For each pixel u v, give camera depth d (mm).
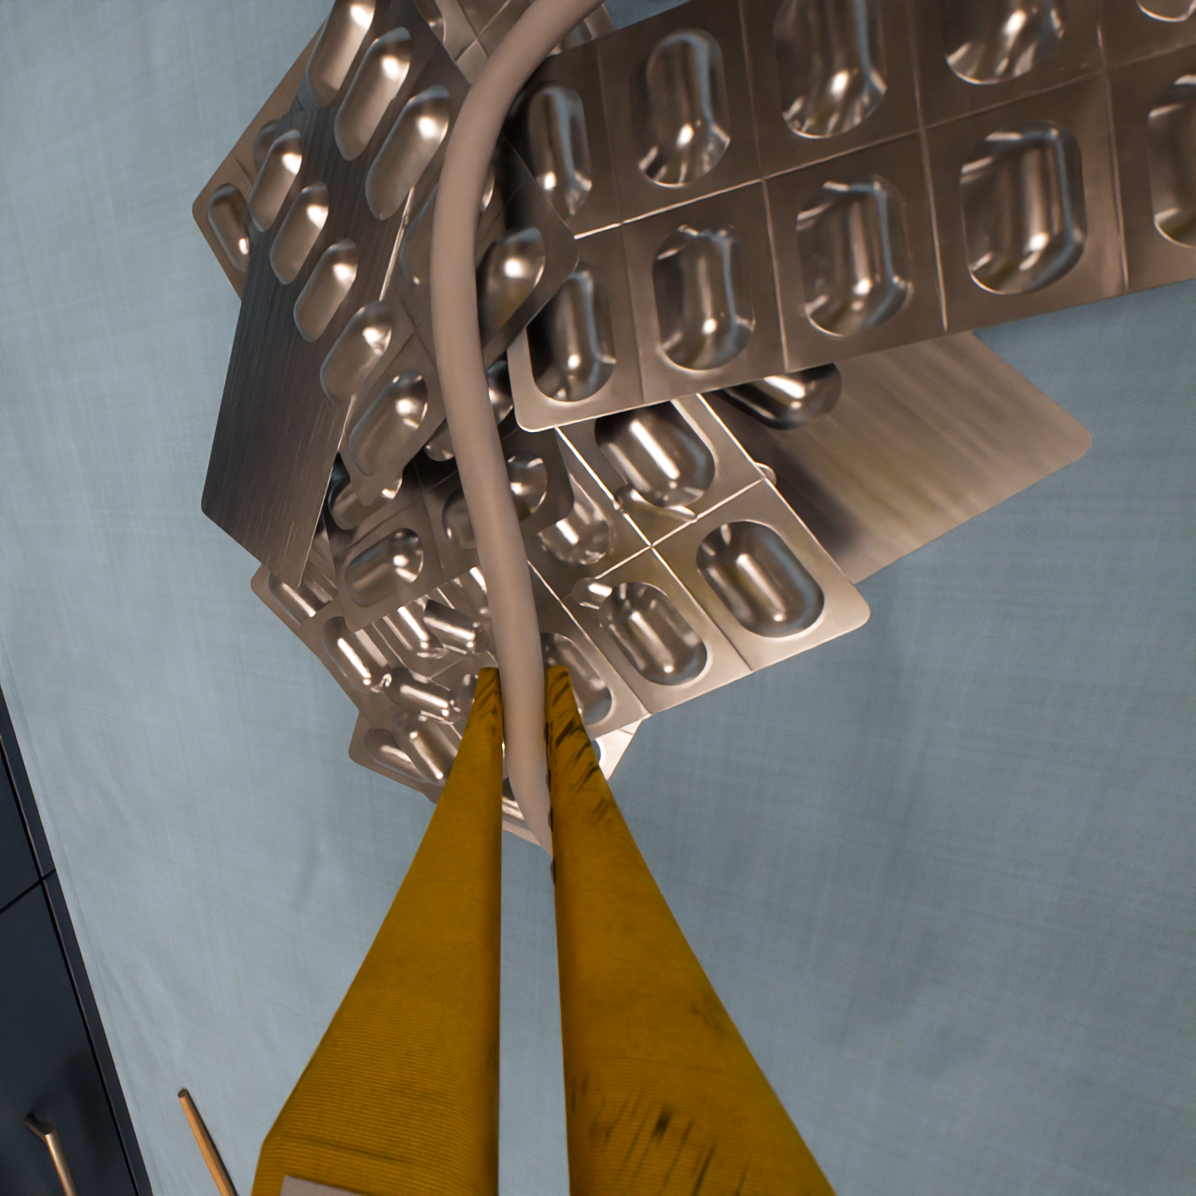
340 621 173
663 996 75
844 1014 176
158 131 194
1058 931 144
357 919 271
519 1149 267
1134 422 113
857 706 150
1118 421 114
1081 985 145
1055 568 125
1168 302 107
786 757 162
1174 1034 140
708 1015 73
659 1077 69
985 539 128
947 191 101
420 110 124
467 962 84
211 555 243
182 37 180
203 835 311
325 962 294
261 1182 72
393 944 88
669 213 112
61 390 256
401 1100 73
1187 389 109
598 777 103
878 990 169
